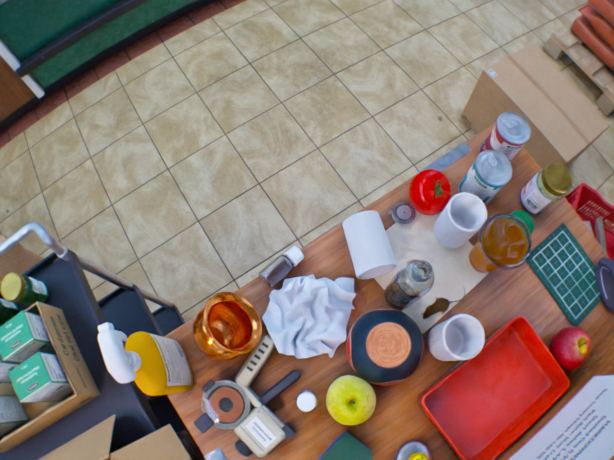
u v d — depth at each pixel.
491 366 0.710
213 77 2.010
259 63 2.032
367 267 0.708
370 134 1.882
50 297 0.800
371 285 0.770
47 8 1.550
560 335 0.677
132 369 0.504
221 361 0.729
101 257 1.714
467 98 1.946
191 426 0.690
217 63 2.040
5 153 1.914
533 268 0.769
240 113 1.933
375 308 0.756
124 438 0.708
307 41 2.075
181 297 1.654
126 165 1.858
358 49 2.052
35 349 0.668
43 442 0.698
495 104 1.634
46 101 2.013
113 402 0.730
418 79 1.984
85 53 1.902
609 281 0.726
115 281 1.038
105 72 2.056
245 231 1.741
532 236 0.794
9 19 1.465
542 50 2.066
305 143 1.871
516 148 0.759
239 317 0.742
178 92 1.986
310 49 2.056
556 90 1.547
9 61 1.594
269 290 0.770
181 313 1.633
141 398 0.727
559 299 0.747
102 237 1.744
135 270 1.693
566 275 0.762
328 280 0.750
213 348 0.653
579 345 0.657
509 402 0.687
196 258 1.706
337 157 1.845
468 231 0.688
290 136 1.885
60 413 0.685
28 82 1.761
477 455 0.652
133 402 0.731
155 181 1.826
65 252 0.802
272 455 0.673
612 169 1.815
